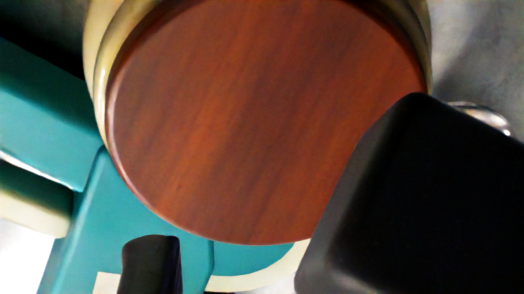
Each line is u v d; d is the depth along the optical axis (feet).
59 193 1.760
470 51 1.746
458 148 0.452
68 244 1.732
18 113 1.608
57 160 1.657
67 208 1.746
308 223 1.381
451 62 1.754
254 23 1.223
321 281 0.458
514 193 0.451
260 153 1.319
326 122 1.301
